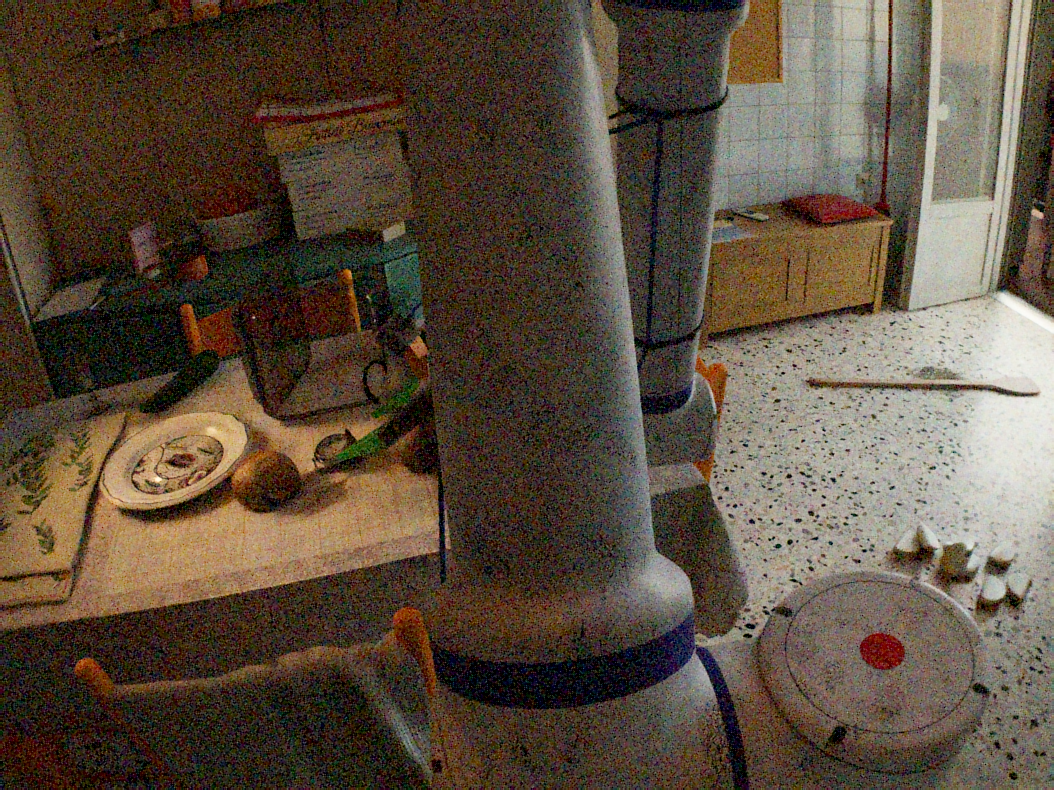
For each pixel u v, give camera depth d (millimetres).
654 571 397
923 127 2713
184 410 1250
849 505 2050
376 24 2327
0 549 906
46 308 2081
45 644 799
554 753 355
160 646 853
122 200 2337
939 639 400
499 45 360
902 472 2152
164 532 951
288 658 682
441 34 367
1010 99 2737
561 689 353
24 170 2072
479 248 368
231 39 2198
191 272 2097
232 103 2310
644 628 364
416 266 2234
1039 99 3001
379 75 2421
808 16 2734
